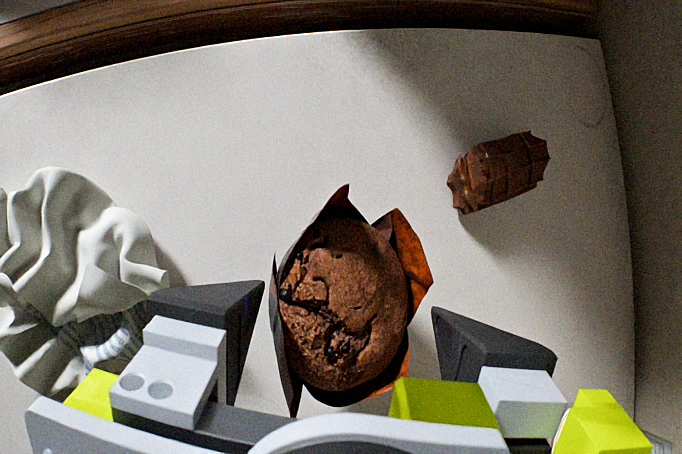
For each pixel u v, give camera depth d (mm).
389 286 161
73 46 189
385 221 176
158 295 104
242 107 199
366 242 158
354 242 156
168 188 191
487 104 231
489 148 211
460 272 225
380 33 217
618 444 72
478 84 230
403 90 219
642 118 242
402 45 220
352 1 222
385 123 216
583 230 248
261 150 201
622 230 259
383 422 68
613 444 72
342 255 154
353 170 212
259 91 201
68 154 179
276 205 202
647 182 247
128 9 182
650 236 249
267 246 201
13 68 185
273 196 202
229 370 108
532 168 214
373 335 155
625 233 260
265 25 231
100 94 183
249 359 198
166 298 103
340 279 152
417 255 165
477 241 227
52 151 177
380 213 214
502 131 233
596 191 252
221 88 197
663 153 228
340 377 155
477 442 66
